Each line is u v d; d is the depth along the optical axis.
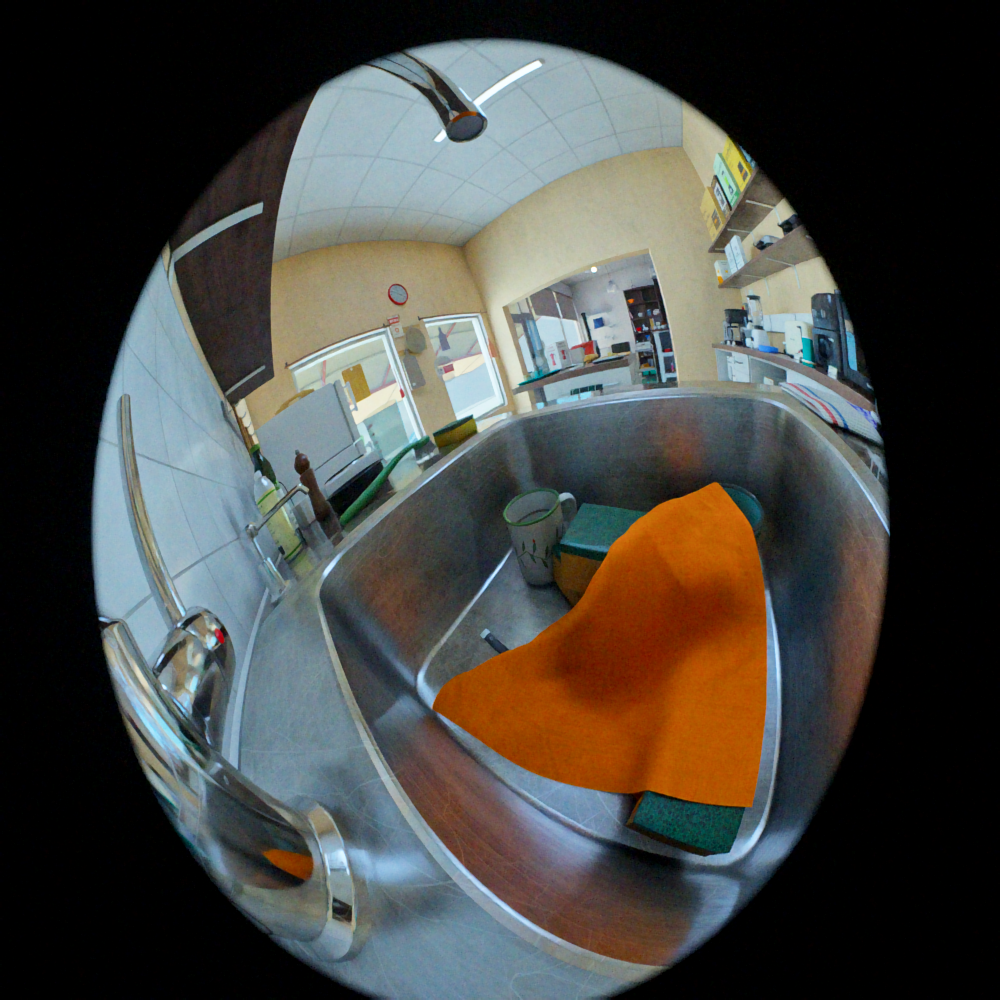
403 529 0.279
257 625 0.181
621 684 0.165
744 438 0.158
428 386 2.538
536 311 4.293
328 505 0.550
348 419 1.177
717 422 0.181
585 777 0.132
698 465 0.222
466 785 0.089
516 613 0.309
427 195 1.256
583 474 0.355
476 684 0.239
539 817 0.103
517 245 2.197
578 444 0.338
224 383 0.339
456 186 1.250
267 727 0.062
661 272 1.401
